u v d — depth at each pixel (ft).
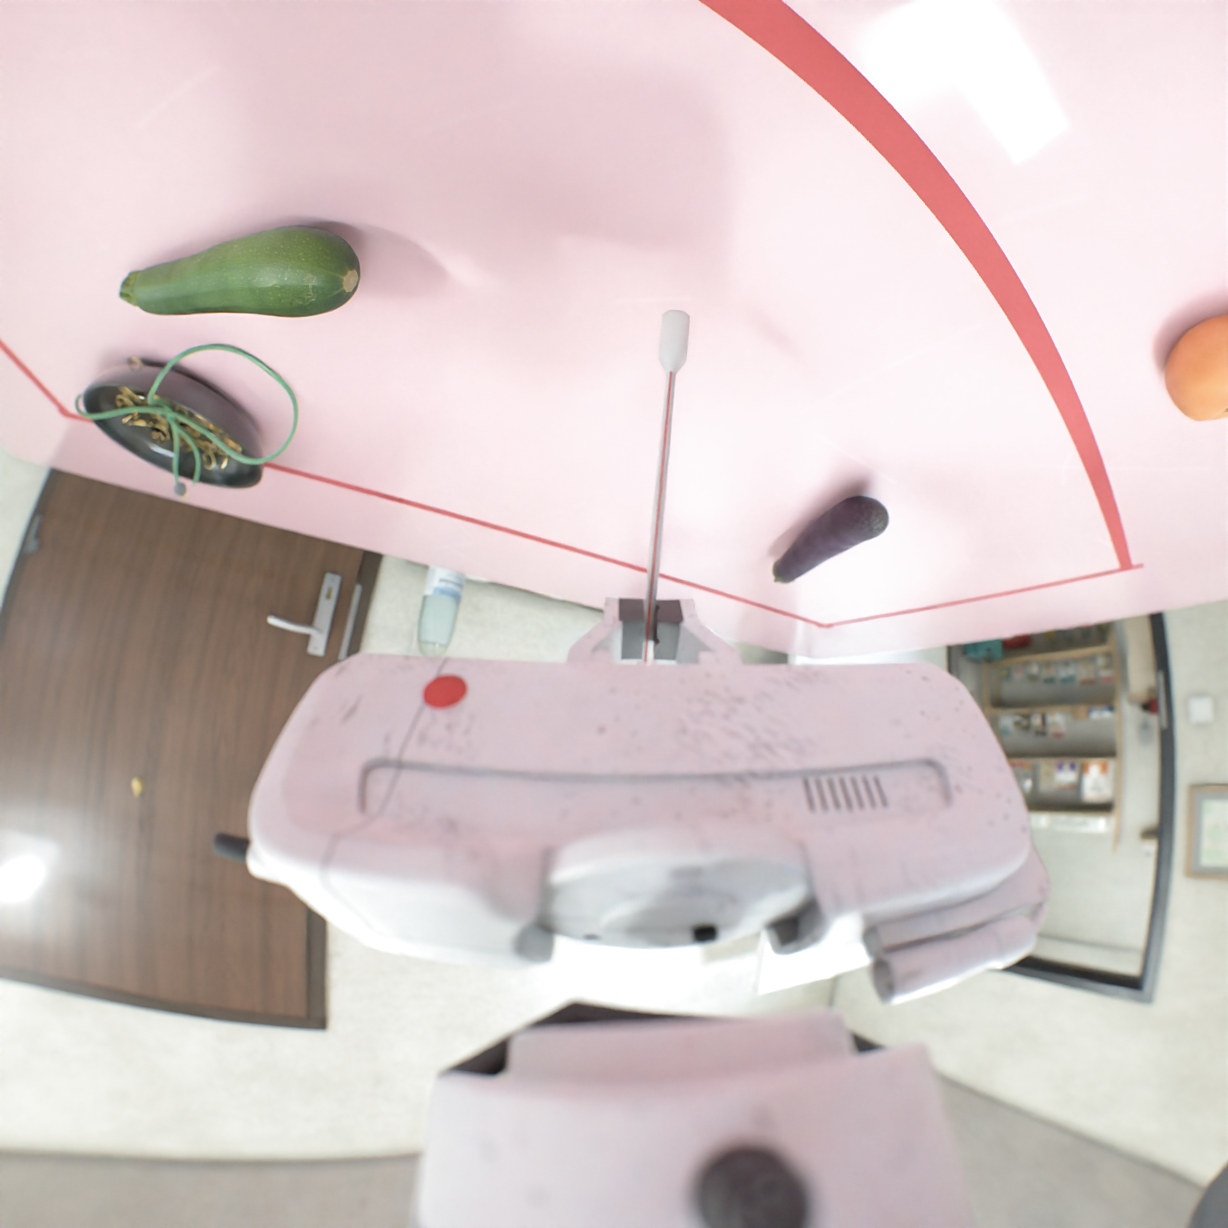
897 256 0.570
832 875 0.256
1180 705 2.945
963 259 0.532
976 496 1.178
